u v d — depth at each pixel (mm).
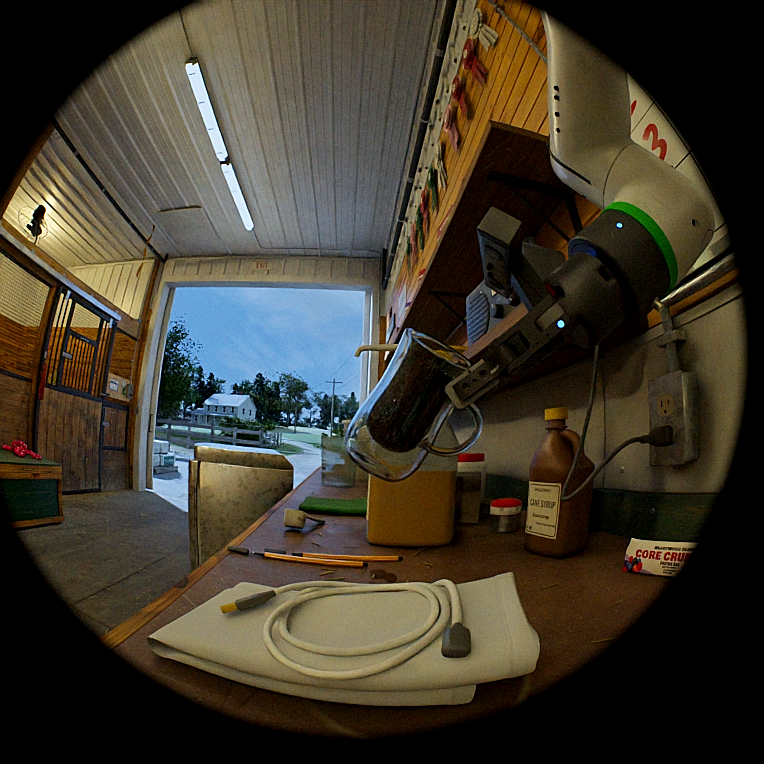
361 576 362
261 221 4117
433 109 1870
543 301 214
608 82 179
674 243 190
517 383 861
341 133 2728
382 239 4518
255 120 2501
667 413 303
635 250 204
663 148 282
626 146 227
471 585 179
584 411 568
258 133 2667
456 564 396
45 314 2439
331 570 377
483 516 679
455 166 1499
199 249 4732
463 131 1319
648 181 209
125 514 2784
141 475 4147
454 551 457
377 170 3202
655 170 203
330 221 4158
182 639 134
